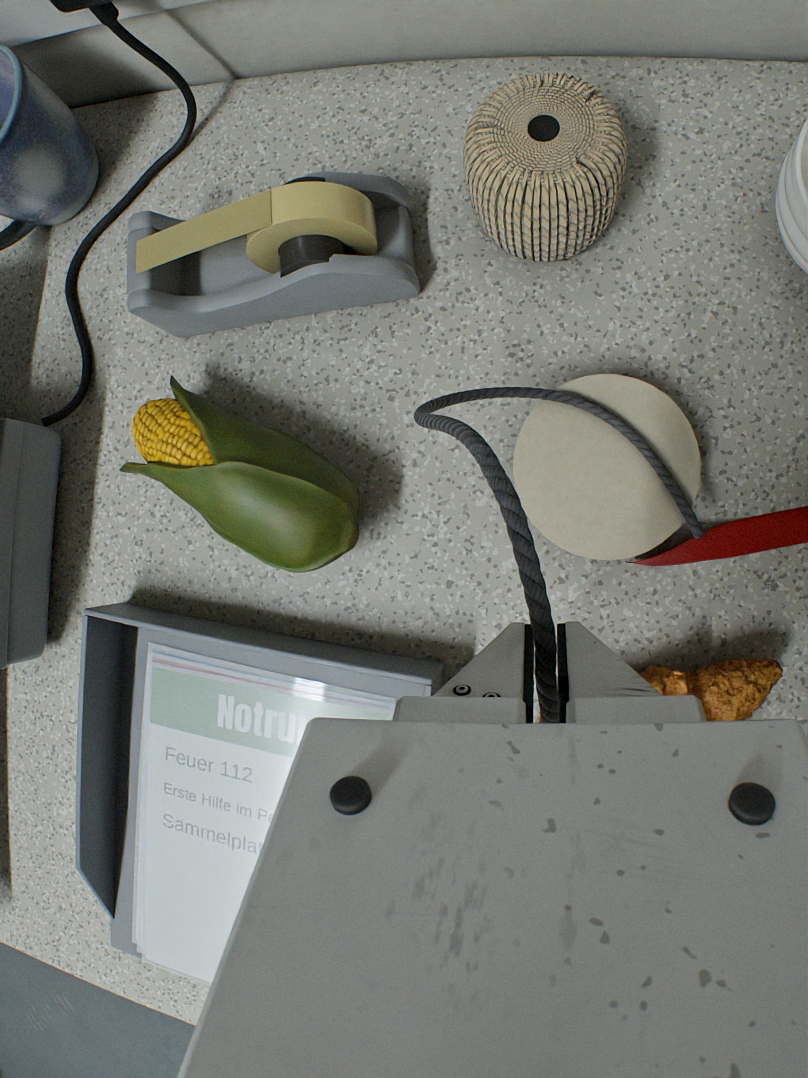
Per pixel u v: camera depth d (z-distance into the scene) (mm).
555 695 147
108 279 375
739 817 72
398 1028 59
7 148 296
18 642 349
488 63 316
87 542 378
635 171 298
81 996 1475
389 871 76
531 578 138
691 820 74
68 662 383
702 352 292
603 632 305
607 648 132
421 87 326
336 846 81
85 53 334
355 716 328
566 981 60
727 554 290
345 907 73
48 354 387
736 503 289
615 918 65
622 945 63
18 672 394
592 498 284
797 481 281
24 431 339
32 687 391
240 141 353
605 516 283
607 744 87
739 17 261
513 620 316
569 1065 53
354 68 335
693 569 294
